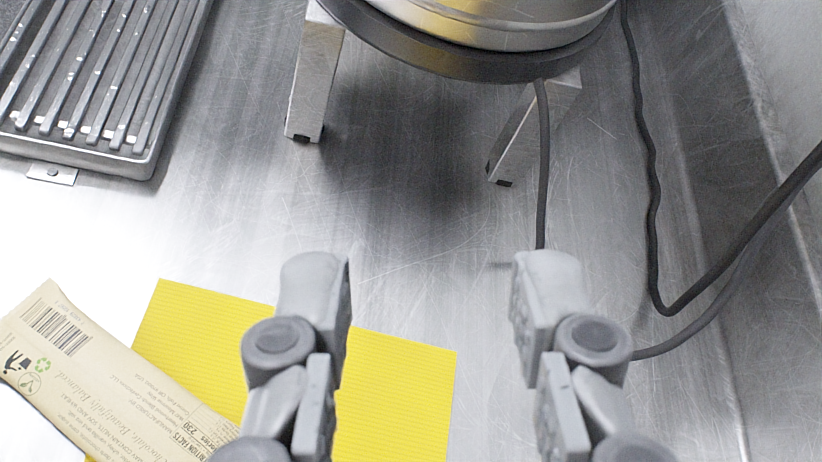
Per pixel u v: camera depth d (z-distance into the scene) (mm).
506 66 454
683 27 706
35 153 475
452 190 566
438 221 545
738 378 524
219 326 448
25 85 510
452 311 503
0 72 483
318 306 125
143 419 386
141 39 538
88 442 378
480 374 481
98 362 398
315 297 127
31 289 432
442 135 597
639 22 771
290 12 632
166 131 517
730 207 574
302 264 135
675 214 618
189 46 547
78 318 408
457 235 542
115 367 399
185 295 454
